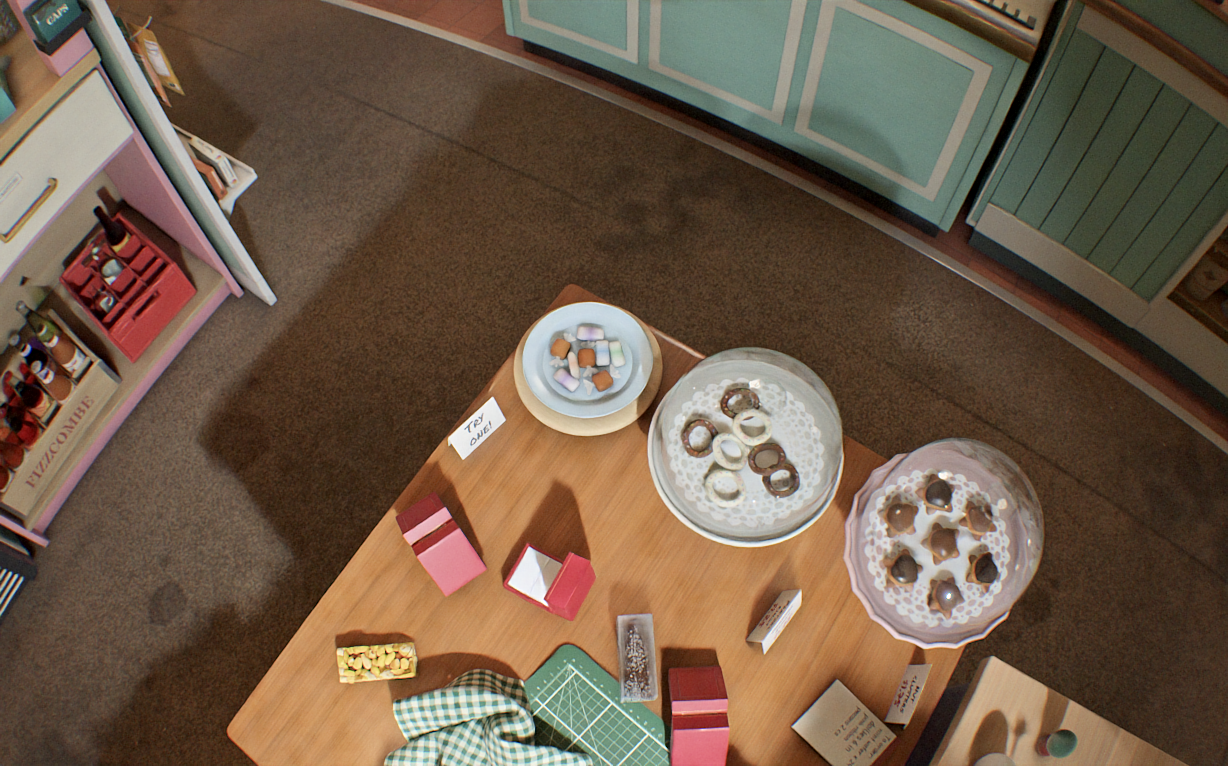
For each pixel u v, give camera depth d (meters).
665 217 1.971
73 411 1.559
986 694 0.678
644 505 0.835
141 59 1.213
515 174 2.057
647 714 0.728
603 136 2.114
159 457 1.701
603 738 0.718
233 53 2.432
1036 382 1.719
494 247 1.943
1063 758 0.633
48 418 1.570
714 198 1.997
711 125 2.117
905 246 1.915
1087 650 1.401
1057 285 1.799
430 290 1.890
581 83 2.222
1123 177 1.383
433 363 1.795
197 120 2.267
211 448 1.709
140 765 1.347
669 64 1.940
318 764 0.707
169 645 1.485
